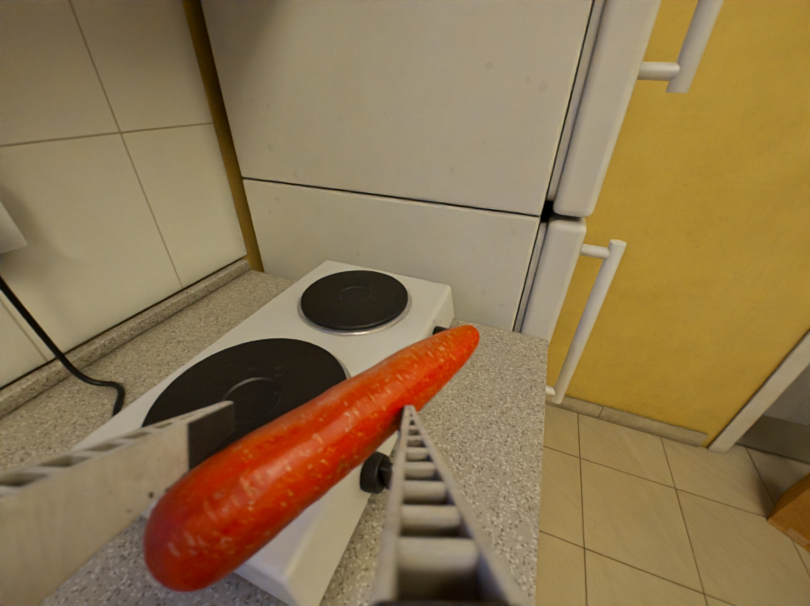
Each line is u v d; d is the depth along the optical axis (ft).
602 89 1.182
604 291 1.658
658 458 4.272
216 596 0.806
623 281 3.725
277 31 1.493
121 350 1.549
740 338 3.564
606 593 3.095
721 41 2.532
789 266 3.084
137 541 0.899
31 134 1.181
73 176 1.321
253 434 0.412
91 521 0.260
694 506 3.767
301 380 1.070
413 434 0.356
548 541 3.462
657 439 4.510
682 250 3.355
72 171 1.315
